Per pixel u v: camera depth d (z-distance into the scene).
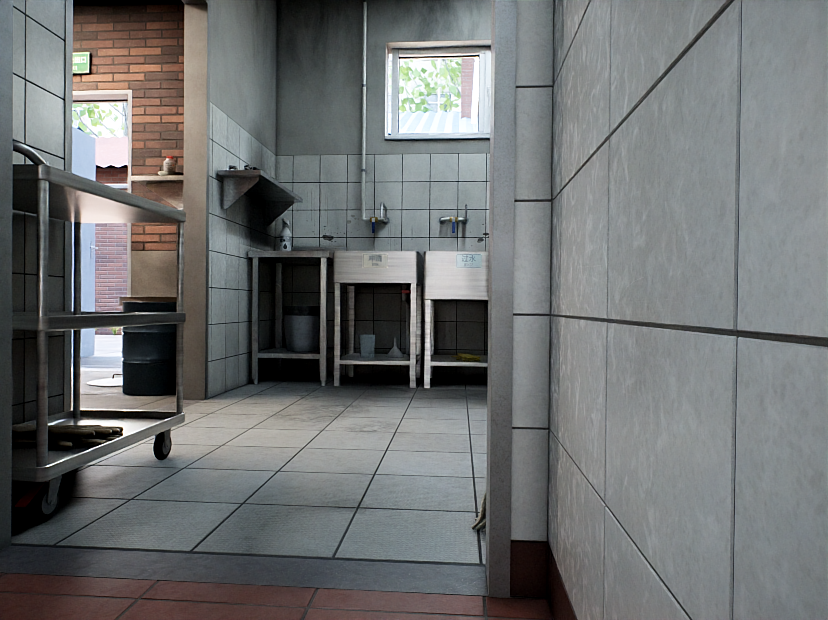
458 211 4.239
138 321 1.705
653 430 0.489
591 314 0.721
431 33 4.243
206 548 1.249
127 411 2.031
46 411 1.337
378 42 4.274
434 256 3.675
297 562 1.185
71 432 1.627
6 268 1.236
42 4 1.906
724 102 0.364
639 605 0.521
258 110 3.956
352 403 3.098
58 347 2.000
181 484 1.687
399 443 2.213
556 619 0.947
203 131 3.146
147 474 1.782
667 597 0.453
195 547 1.256
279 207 4.084
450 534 1.338
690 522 0.410
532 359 1.045
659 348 0.477
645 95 0.524
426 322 3.695
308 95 4.318
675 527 0.438
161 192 3.280
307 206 4.326
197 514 1.449
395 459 1.983
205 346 3.156
